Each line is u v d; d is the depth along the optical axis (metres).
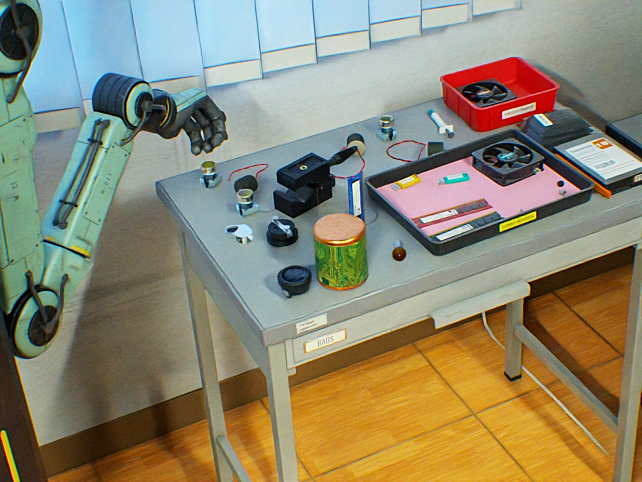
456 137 2.179
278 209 2.011
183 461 2.584
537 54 2.592
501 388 2.711
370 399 2.708
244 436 2.635
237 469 2.327
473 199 1.991
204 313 2.232
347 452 2.575
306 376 2.760
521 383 2.721
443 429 2.615
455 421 2.633
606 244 2.026
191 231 1.981
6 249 1.515
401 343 2.845
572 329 2.867
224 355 2.628
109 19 2.032
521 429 2.600
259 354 1.882
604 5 2.606
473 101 2.279
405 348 2.847
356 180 1.845
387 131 2.172
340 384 2.756
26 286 1.564
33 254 1.562
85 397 2.515
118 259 2.377
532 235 1.908
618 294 2.968
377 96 2.458
